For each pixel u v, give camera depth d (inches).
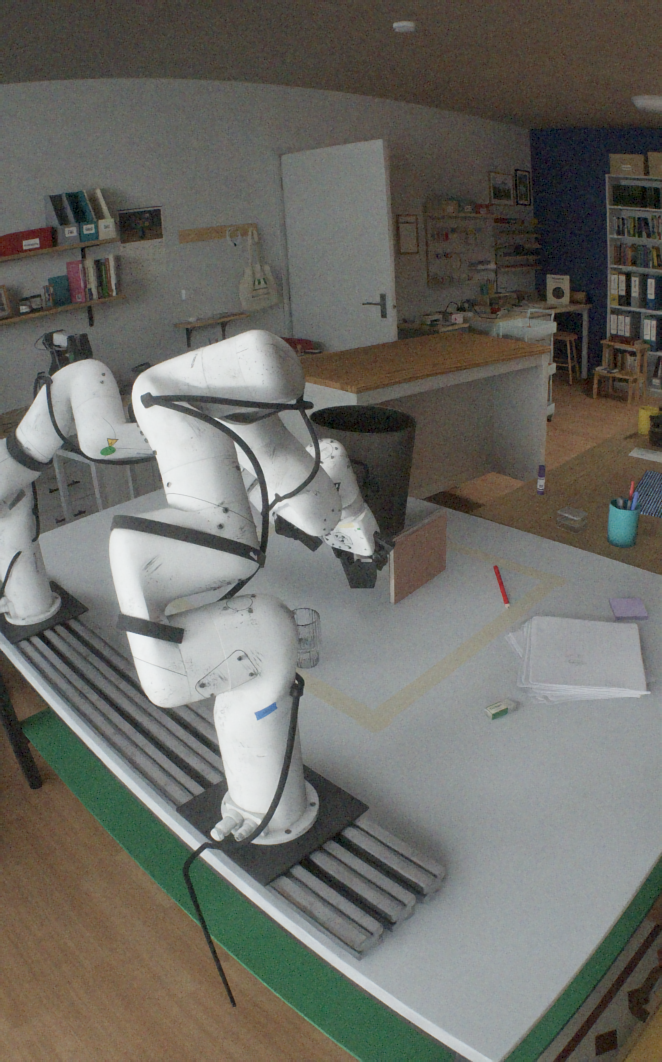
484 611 52.75
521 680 43.62
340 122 169.46
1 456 42.68
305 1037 47.32
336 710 43.35
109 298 133.11
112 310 143.85
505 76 141.82
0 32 77.41
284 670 28.09
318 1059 45.18
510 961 25.67
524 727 40.31
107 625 54.07
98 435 41.19
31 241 118.25
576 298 239.95
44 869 64.84
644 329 218.77
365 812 35.23
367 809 33.33
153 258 146.39
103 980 52.41
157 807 36.34
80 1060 43.96
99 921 58.95
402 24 100.00
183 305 156.04
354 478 45.42
